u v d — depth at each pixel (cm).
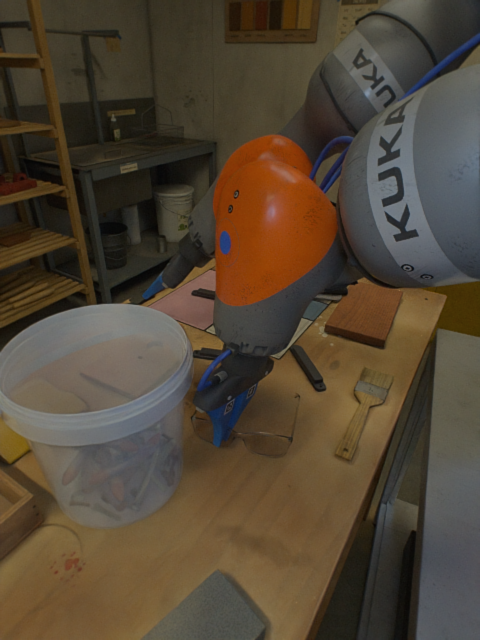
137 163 235.3
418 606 48.1
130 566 44.2
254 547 46.2
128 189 245.1
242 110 273.3
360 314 86.7
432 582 50.3
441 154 22.3
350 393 68.4
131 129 269.7
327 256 40.8
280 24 236.0
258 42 248.7
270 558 45.3
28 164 231.4
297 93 249.7
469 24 47.8
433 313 91.5
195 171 315.4
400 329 85.6
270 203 37.1
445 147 22.1
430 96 23.7
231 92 271.8
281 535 47.5
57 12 228.4
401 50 44.7
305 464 56.0
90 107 262.6
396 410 65.3
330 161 257.3
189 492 52.0
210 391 46.8
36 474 53.7
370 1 210.4
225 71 267.7
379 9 47.9
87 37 239.5
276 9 233.5
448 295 208.0
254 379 52.6
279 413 64.1
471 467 65.0
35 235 225.7
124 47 271.2
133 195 249.9
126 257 275.2
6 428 58.2
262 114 267.2
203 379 43.7
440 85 23.7
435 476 63.4
